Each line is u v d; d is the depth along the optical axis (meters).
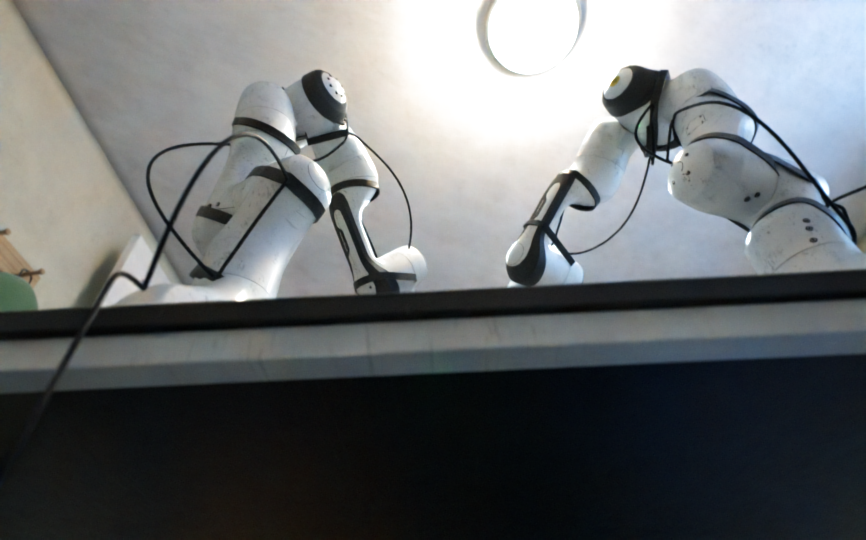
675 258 2.533
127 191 2.178
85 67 1.798
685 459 0.669
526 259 1.026
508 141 2.044
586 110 1.956
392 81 1.858
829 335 0.424
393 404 0.555
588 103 1.935
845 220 0.681
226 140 0.545
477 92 1.895
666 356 0.441
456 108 1.939
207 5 1.663
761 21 1.735
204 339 0.449
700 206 0.788
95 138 1.996
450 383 0.527
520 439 0.619
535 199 2.254
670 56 1.814
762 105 1.956
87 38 1.729
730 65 1.842
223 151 2.050
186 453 0.626
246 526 0.809
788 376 0.531
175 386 0.520
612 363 0.447
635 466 0.681
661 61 1.826
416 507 0.768
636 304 0.444
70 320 0.459
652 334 0.429
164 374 0.444
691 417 0.589
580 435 0.615
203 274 0.662
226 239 0.702
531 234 1.051
